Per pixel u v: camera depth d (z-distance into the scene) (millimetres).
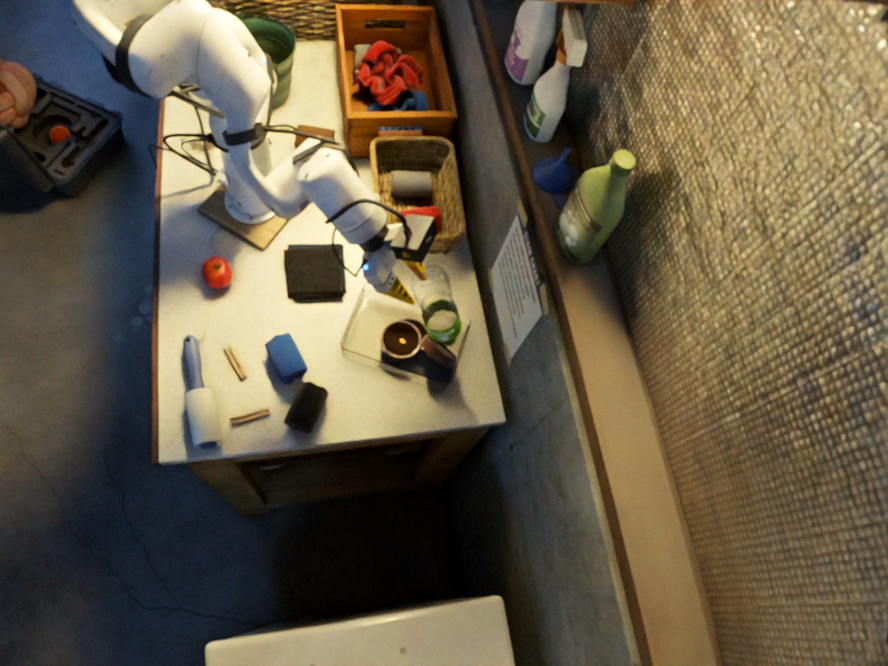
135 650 1716
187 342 1172
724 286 749
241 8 1434
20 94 2053
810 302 613
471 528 1731
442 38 1537
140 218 2267
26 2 2608
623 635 849
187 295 1247
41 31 2552
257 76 845
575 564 1005
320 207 902
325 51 1567
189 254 1284
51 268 2134
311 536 1927
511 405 1271
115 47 765
